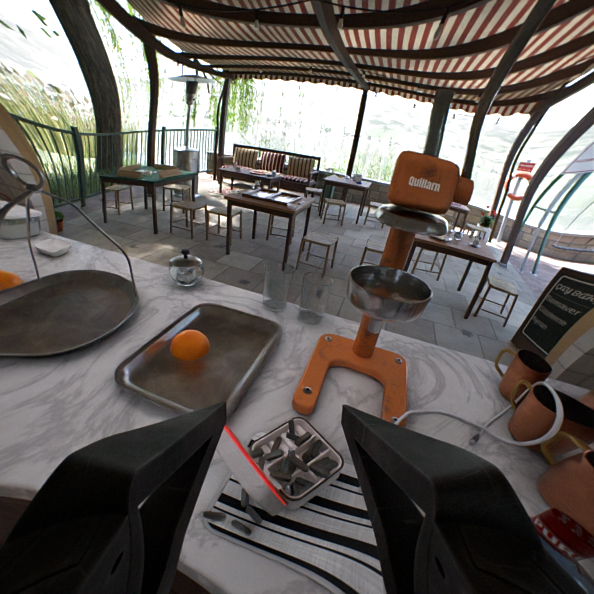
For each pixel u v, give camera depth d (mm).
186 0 3027
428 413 543
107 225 3700
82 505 59
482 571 54
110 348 576
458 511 59
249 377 533
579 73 3986
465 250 2540
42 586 52
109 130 5597
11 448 377
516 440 495
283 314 765
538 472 449
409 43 3031
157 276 848
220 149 6676
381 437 95
